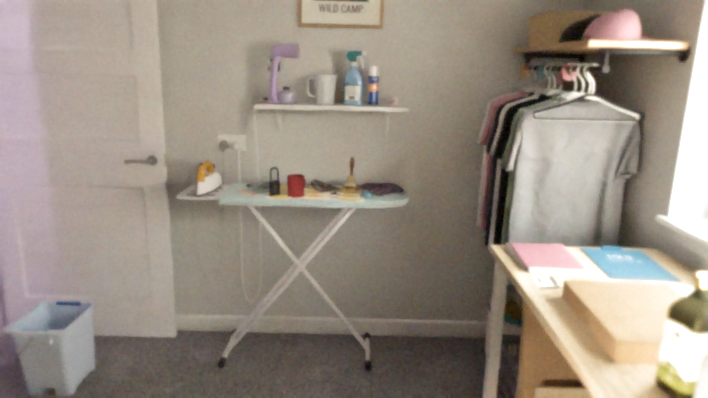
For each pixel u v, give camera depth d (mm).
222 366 2728
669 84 1935
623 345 1168
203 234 2975
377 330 3095
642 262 1798
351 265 3014
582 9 2677
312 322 3086
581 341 1270
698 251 1749
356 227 2960
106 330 2987
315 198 2542
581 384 1749
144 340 2981
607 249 1914
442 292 3051
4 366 2699
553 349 1745
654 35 2040
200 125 2829
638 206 2124
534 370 1747
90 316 2615
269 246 2990
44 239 2869
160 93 2681
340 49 2731
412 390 2584
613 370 1151
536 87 2558
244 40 2723
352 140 2843
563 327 1337
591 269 1731
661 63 1989
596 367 1160
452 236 2969
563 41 2133
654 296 1409
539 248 1864
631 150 2076
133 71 2645
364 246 2987
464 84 2769
